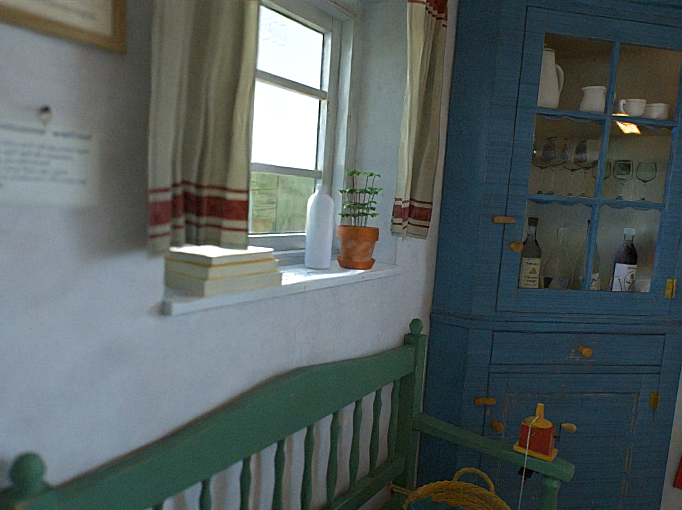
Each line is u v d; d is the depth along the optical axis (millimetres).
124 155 724
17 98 605
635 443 1711
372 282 1321
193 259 868
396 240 1403
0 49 585
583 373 1646
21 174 611
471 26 1499
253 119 1188
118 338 750
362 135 1445
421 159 1351
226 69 803
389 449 1444
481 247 1530
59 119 646
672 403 1716
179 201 765
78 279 691
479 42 1489
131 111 724
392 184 1400
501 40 1459
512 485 1654
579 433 1671
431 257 1589
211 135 790
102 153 689
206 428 851
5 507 619
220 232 819
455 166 1553
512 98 1487
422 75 1293
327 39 1381
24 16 581
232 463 910
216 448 873
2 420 635
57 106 642
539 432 1283
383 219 1422
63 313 680
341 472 1309
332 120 1421
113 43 668
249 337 974
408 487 1522
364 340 1324
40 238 645
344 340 1247
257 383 1009
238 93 830
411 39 1205
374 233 1271
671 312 1670
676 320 1667
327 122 1404
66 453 707
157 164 696
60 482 705
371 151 1431
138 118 734
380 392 1344
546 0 1465
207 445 855
